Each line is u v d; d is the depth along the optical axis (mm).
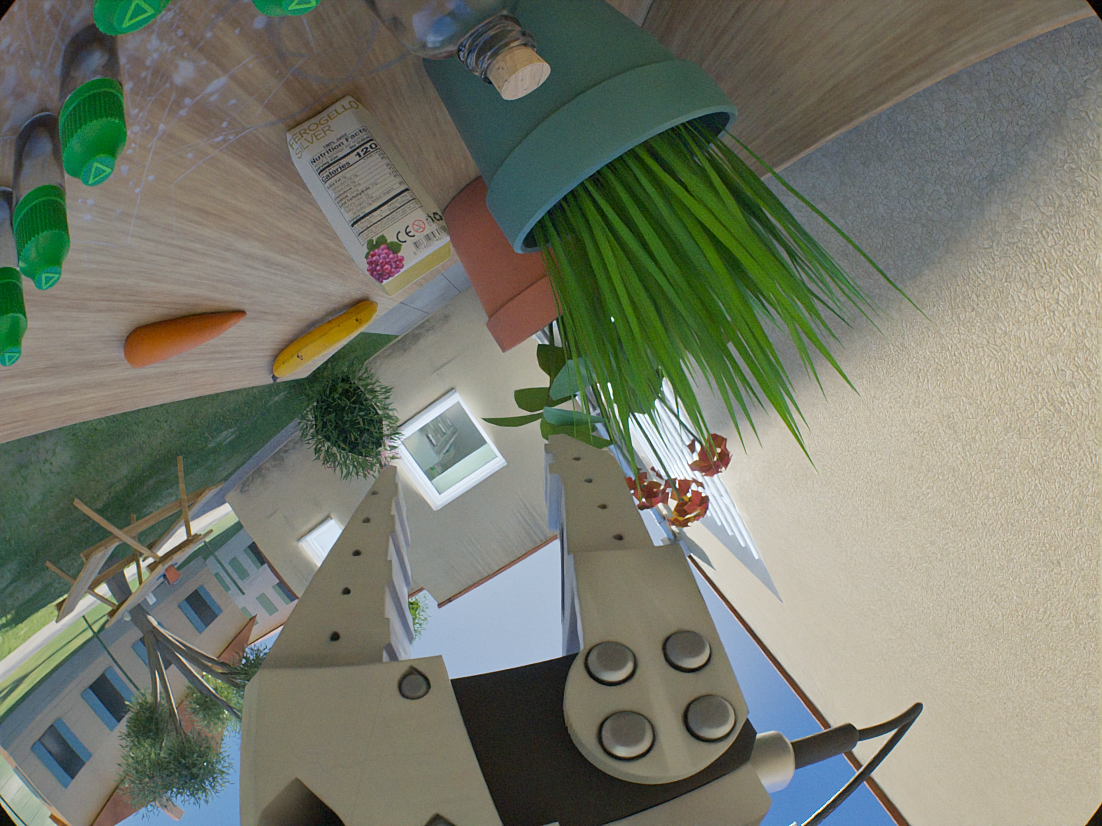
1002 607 239
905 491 369
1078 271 92
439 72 160
